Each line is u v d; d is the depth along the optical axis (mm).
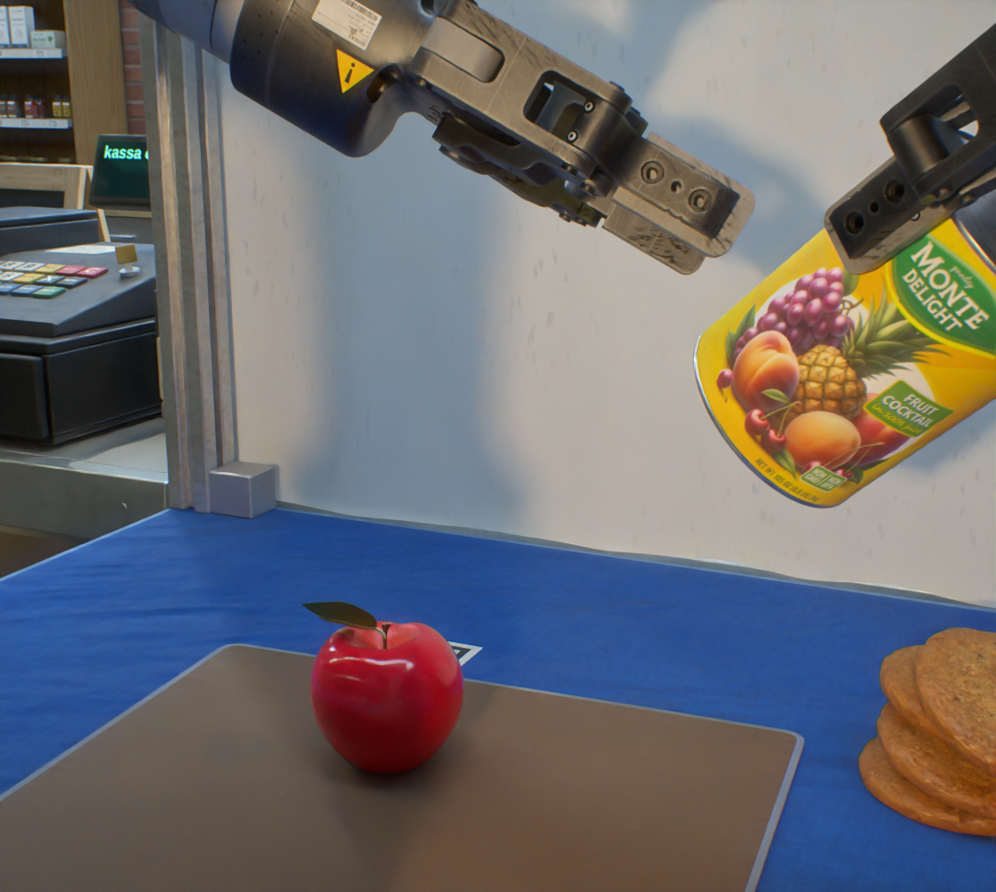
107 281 1520
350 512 1101
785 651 827
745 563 985
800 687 776
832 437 428
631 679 786
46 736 717
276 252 1087
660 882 577
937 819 625
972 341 395
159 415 1555
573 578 954
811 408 425
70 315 1420
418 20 408
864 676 792
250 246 1097
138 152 1685
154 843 608
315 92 422
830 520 939
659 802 643
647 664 807
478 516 1066
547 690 771
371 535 1049
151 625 868
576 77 374
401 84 423
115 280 1521
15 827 623
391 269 1039
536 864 590
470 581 948
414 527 1069
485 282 1017
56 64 6121
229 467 1106
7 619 879
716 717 738
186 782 662
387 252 1037
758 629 862
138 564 984
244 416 1137
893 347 404
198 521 1085
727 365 444
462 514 1069
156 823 625
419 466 1071
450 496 1068
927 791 622
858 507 935
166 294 1072
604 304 972
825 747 704
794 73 889
